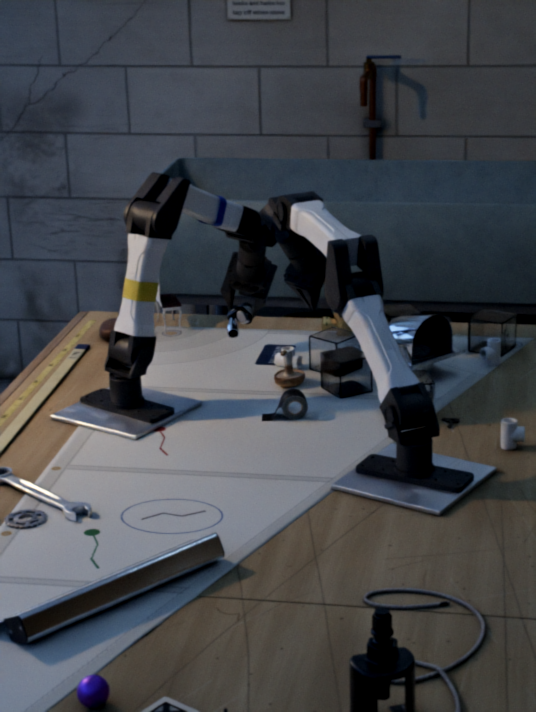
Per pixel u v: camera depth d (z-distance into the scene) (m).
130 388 2.994
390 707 2.018
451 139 4.989
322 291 4.568
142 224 2.954
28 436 2.936
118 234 5.306
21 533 2.539
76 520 2.579
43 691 2.081
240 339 3.441
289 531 2.518
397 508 2.590
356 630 2.211
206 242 4.575
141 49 5.075
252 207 4.507
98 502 2.644
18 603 2.315
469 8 4.843
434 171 4.947
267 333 3.476
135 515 2.590
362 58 4.954
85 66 5.129
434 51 4.906
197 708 2.032
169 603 2.300
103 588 2.265
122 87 5.130
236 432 2.925
